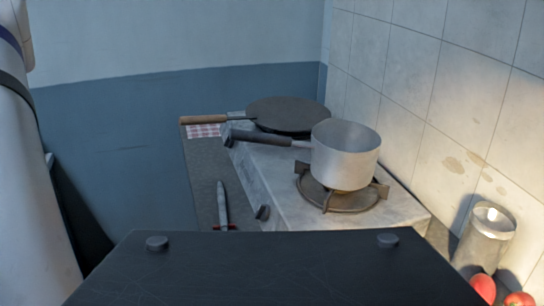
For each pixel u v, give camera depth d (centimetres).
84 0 98.1
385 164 99.6
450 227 75.3
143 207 139.3
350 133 77.5
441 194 77.6
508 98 56.4
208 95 126.8
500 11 54.6
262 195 76.4
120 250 8.3
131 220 140.3
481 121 63.6
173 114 125.8
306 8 123.0
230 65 124.3
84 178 125.1
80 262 134.8
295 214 67.8
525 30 50.2
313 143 69.4
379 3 91.2
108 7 101.7
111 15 103.2
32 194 20.9
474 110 65.1
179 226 149.3
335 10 115.5
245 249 8.6
